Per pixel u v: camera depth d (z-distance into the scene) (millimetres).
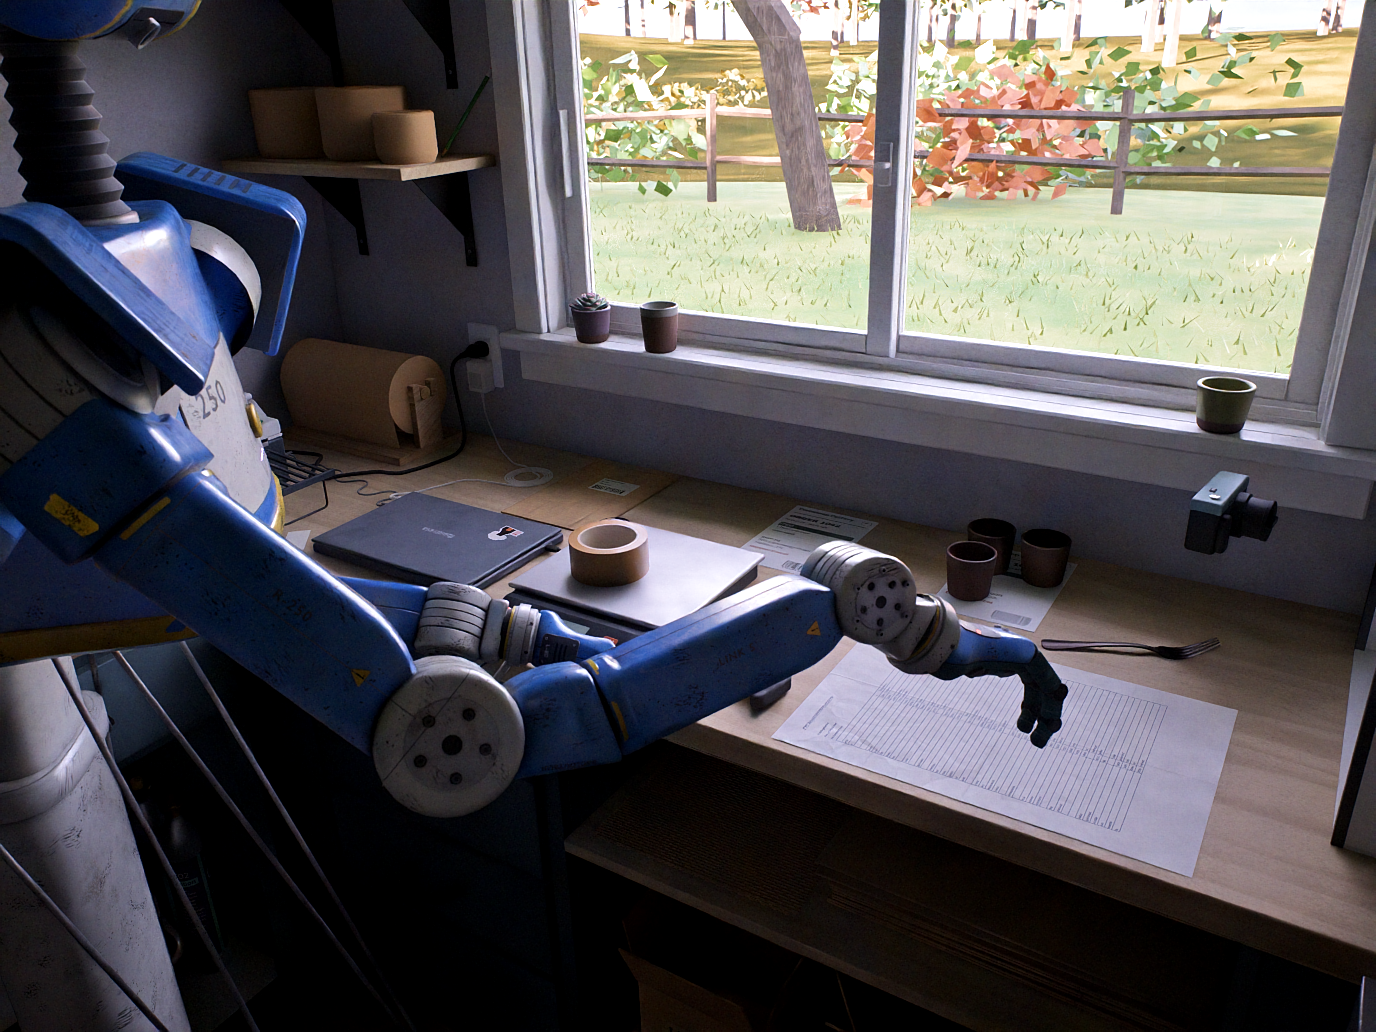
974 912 1272
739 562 1459
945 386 1560
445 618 1099
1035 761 1108
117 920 1037
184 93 1830
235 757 1664
